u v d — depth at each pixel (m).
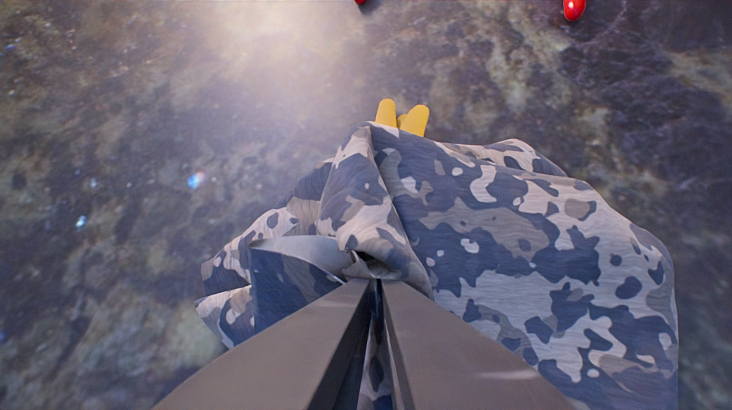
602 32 0.183
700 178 0.151
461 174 0.124
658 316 0.114
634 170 0.155
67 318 0.153
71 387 0.143
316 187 0.147
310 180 0.149
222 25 0.209
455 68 0.183
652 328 0.114
